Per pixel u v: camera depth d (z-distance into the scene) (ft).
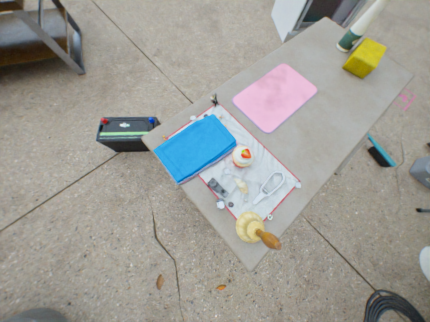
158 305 2.396
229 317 2.410
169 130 1.460
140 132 2.731
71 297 2.353
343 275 2.719
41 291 2.351
